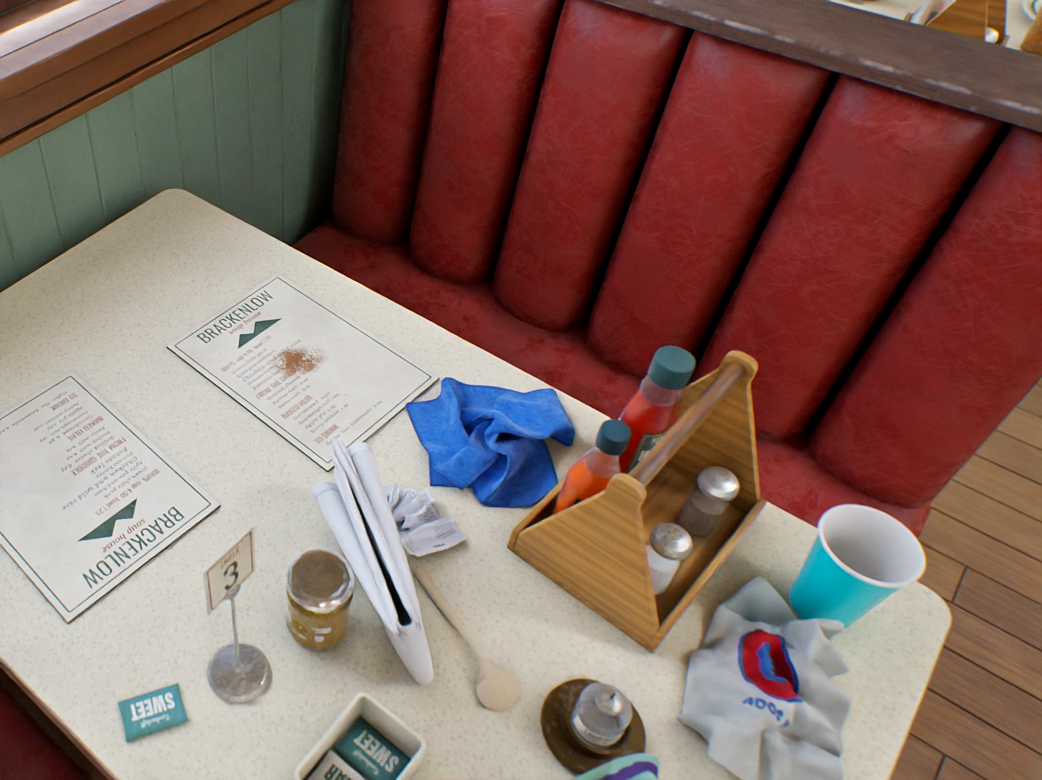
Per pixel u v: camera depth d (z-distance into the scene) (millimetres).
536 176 1497
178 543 1001
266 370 1177
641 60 1296
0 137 1216
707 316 1444
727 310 1417
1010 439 2009
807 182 1226
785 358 1348
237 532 1009
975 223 1119
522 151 1548
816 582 876
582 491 904
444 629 920
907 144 1120
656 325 1468
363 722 847
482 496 1024
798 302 1295
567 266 1538
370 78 1622
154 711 863
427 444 1081
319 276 1311
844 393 1353
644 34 1279
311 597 850
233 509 1031
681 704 860
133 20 1245
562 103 1401
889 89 1123
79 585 963
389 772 814
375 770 815
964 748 1549
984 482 1931
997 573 1779
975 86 1057
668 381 890
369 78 1624
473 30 1443
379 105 1638
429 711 862
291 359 1189
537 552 947
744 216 1312
